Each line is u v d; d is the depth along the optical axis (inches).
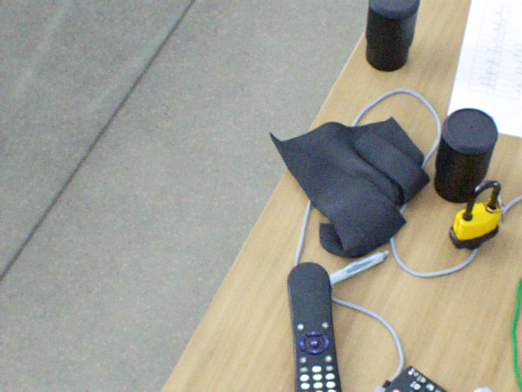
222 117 90.10
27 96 91.30
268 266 45.92
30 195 85.89
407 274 45.70
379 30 49.41
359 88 51.16
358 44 52.64
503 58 52.13
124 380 77.31
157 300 80.80
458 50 52.43
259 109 90.56
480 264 45.97
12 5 96.89
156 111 90.44
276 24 95.70
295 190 48.02
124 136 89.04
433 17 53.59
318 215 47.30
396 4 48.54
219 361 43.54
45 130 89.37
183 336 79.19
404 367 43.39
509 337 44.12
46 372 77.66
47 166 87.41
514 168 48.66
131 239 83.68
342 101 50.73
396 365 43.44
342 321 44.51
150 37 94.87
